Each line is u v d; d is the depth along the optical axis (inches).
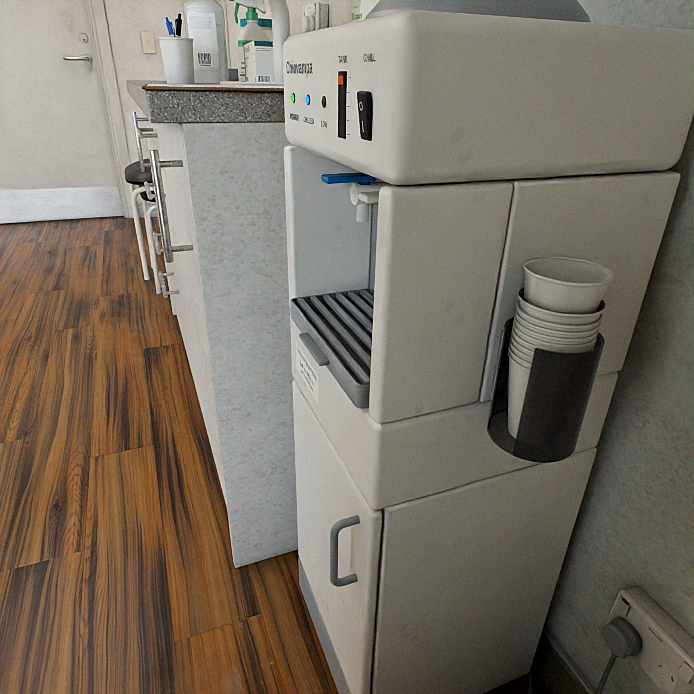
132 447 56.10
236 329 33.19
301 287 28.37
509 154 16.64
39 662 35.46
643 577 26.17
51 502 48.69
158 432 58.53
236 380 34.82
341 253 28.38
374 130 15.99
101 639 36.98
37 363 71.95
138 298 93.54
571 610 31.69
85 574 41.76
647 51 16.88
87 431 58.47
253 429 37.10
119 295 94.65
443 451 21.73
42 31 123.00
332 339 23.72
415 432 20.61
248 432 37.06
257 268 31.92
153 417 61.08
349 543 25.61
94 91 131.89
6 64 123.18
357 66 16.40
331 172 26.19
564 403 18.52
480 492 23.94
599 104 17.09
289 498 41.35
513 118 16.13
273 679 34.73
